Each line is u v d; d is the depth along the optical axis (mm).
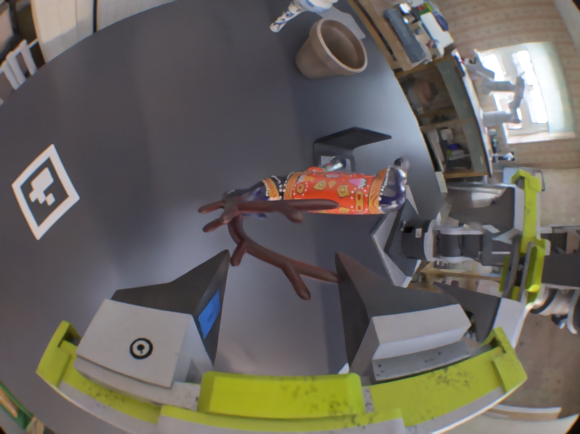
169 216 296
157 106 283
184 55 297
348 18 491
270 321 374
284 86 393
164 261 291
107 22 252
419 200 636
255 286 362
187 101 305
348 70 343
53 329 190
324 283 435
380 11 764
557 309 102
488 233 172
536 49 894
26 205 180
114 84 245
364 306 82
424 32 1040
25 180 178
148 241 280
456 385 53
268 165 376
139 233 274
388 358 68
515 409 214
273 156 381
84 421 176
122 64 247
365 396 50
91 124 233
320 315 431
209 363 86
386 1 821
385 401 55
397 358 68
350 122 480
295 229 402
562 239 230
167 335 64
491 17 1058
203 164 321
